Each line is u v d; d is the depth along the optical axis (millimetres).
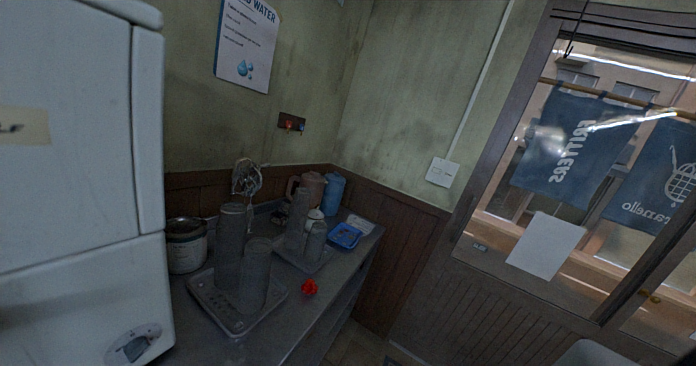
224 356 319
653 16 527
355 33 910
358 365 1023
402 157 993
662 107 651
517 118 770
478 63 785
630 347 710
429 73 876
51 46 108
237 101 551
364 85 1023
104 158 156
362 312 1263
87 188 152
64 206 141
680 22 502
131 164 176
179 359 291
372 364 1048
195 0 373
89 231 161
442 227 956
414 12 859
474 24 767
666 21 515
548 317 814
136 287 216
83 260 163
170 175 454
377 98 1003
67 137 131
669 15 510
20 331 134
